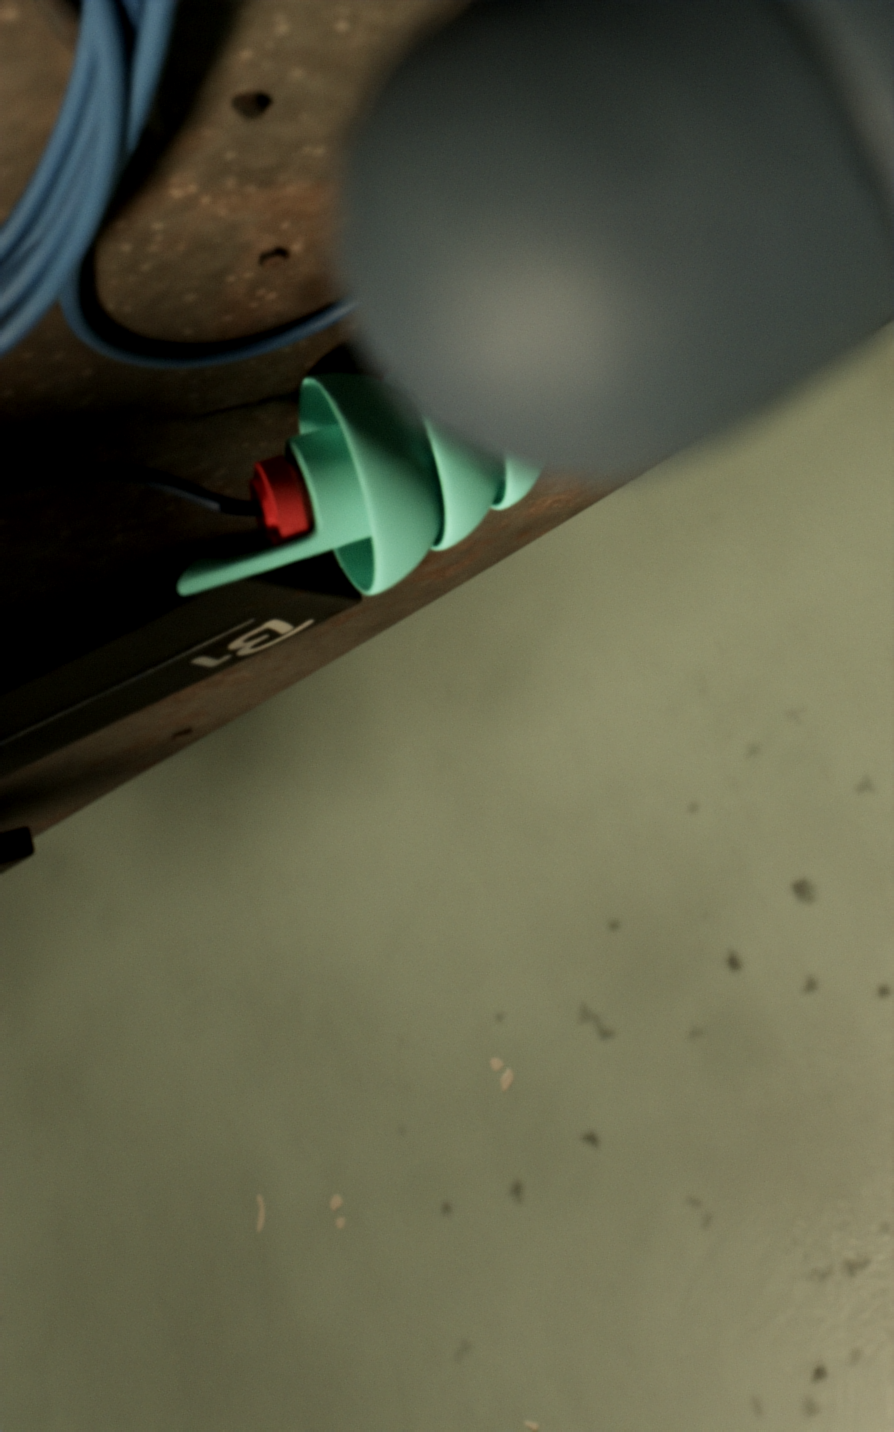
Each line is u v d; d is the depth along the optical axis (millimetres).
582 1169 272
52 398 126
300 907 318
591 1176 271
